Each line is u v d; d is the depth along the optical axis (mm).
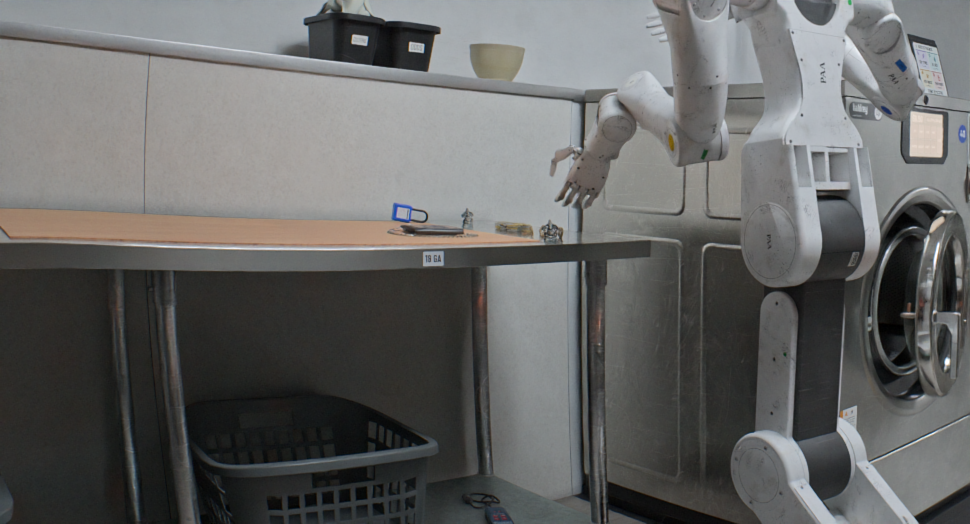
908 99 2052
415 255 1567
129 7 1847
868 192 1681
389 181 2159
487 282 2390
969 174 2693
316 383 1926
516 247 1760
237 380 1744
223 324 1736
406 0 2594
